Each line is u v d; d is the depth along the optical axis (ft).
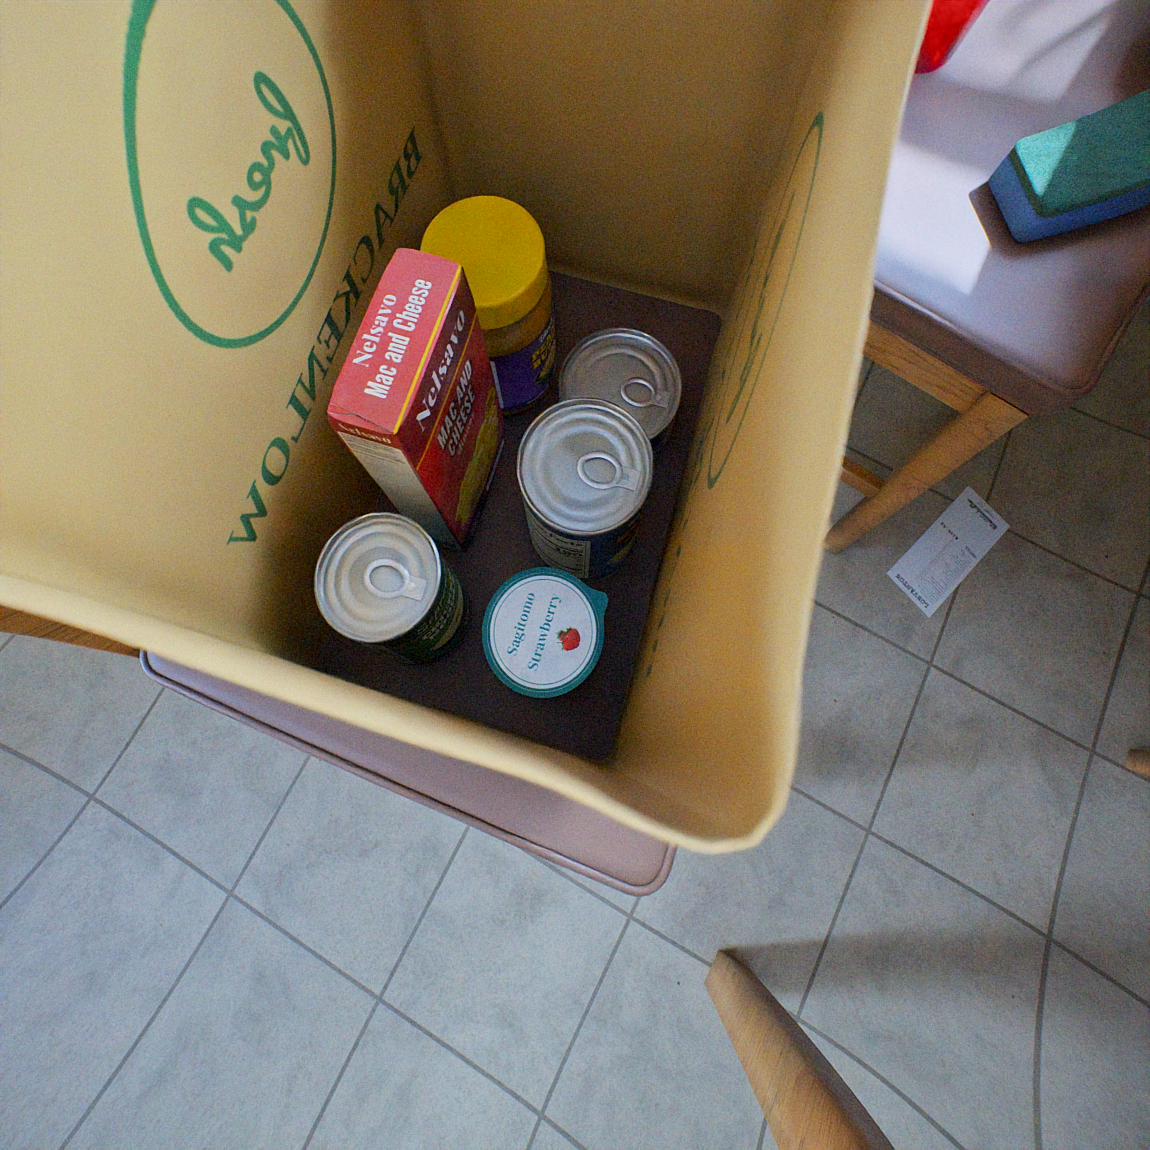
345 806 2.781
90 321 0.667
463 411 1.170
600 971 2.606
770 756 0.269
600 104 1.217
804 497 0.313
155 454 0.805
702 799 0.358
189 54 0.710
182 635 0.564
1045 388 1.617
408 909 2.672
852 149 0.436
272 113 0.843
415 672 1.421
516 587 1.210
